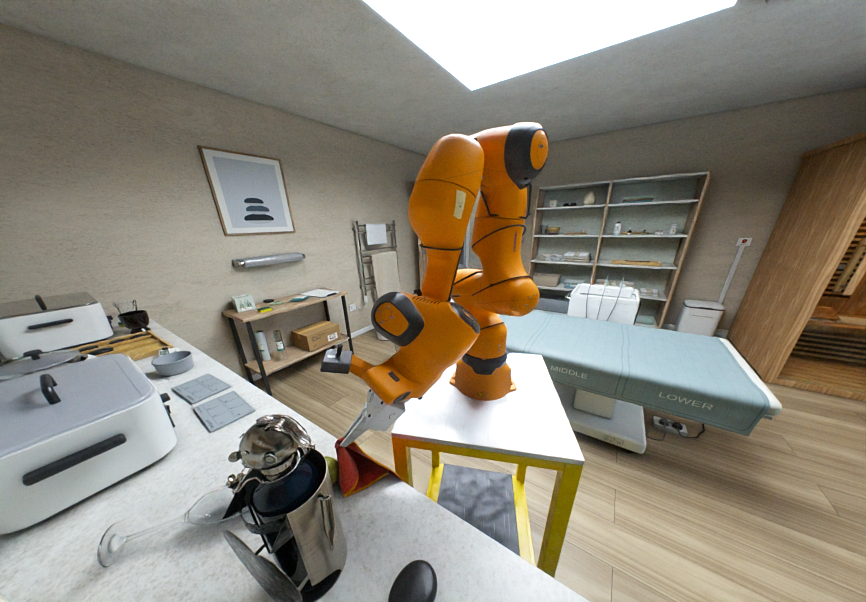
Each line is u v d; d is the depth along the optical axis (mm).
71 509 475
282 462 289
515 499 1059
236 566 388
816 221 1885
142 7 1084
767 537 1074
